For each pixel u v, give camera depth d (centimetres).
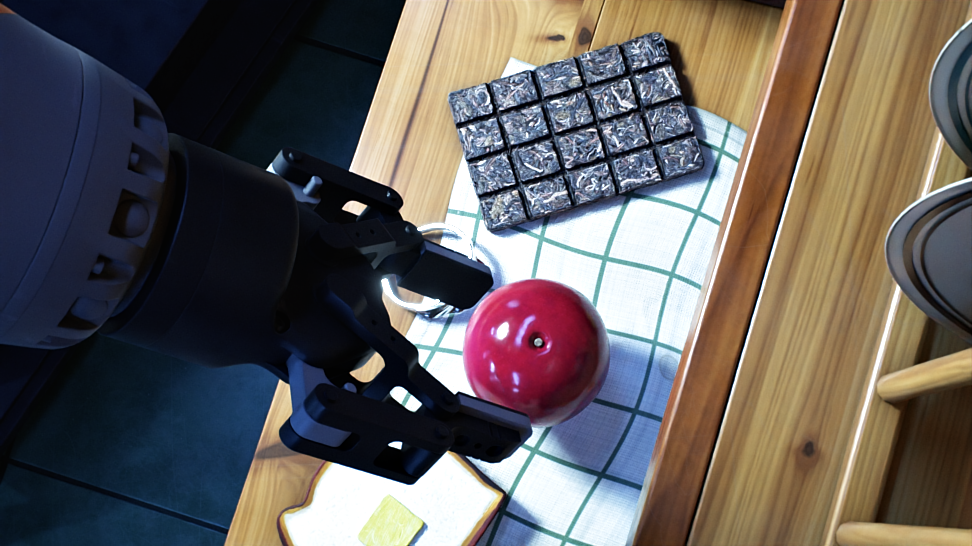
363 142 103.2
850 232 57.6
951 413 56.6
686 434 56.5
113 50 171.2
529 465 99.9
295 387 53.1
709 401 56.7
